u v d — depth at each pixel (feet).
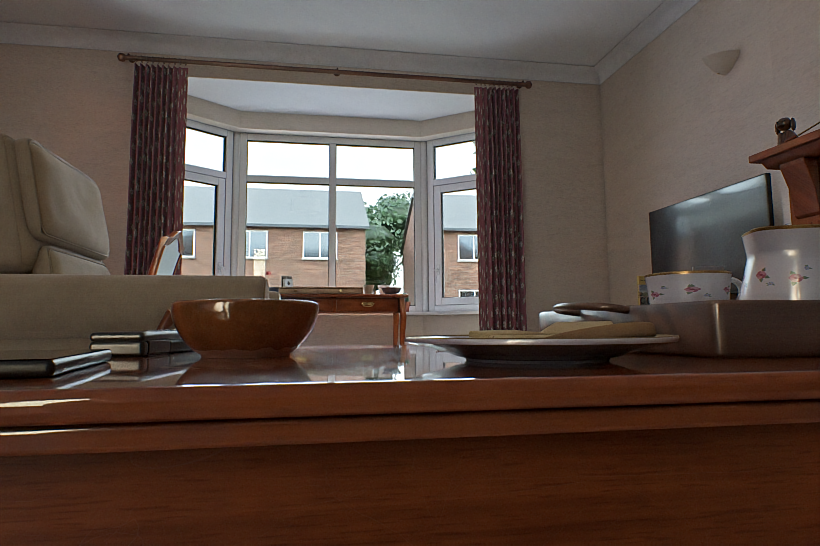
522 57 14.110
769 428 1.034
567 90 14.777
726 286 1.957
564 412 0.849
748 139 9.846
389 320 15.331
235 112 15.108
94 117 12.700
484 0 11.631
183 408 0.740
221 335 1.395
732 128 10.224
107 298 5.009
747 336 1.278
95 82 12.783
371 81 13.893
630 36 13.075
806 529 1.025
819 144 6.518
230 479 0.869
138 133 12.451
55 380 0.853
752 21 9.783
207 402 0.745
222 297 5.178
